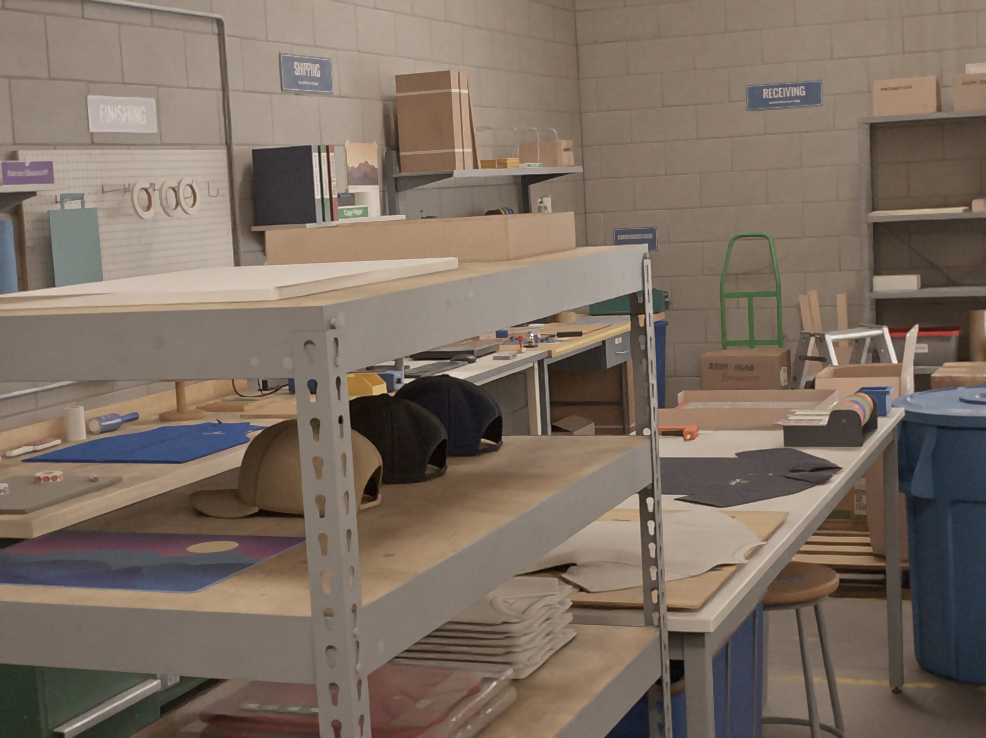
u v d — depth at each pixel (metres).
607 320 8.471
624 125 9.928
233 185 6.154
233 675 1.682
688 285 9.904
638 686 2.560
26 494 4.095
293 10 6.635
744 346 9.823
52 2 5.156
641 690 2.575
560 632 2.673
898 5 9.259
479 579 1.956
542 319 8.493
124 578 1.854
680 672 3.702
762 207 9.682
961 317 9.341
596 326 8.084
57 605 1.753
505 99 8.841
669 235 9.909
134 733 2.318
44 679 3.924
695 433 4.628
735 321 9.825
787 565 4.179
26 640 1.774
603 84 9.945
